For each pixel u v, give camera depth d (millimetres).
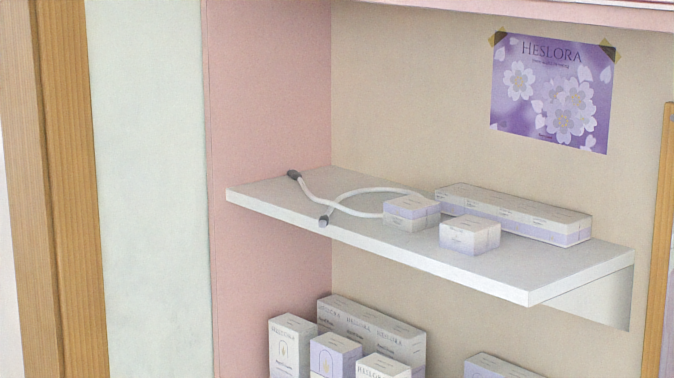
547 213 1165
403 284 1427
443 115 1312
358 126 1436
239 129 1367
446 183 1330
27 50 1169
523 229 1169
